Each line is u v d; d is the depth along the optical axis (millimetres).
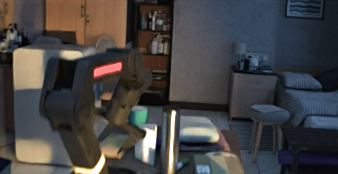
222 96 5044
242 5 4822
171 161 1182
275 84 4566
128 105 1039
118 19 4754
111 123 1056
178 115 1164
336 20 5093
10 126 3938
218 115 4883
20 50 3079
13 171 3088
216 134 1633
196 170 1246
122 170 1373
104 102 4967
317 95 4077
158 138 1556
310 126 3345
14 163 3233
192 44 4948
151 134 1438
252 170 3349
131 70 988
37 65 3095
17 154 3242
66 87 807
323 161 3011
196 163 1299
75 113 763
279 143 3483
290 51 5206
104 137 1701
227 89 5024
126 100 1024
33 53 3079
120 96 1021
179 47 4966
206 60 4974
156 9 5198
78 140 815
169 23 5081
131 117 1757
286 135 3016
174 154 1181
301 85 4442
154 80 5373
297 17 5104
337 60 5186
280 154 3044
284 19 5135
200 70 5002
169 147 1173
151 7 5197
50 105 777
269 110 3471
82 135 813
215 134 1632
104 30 4789
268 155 3691
